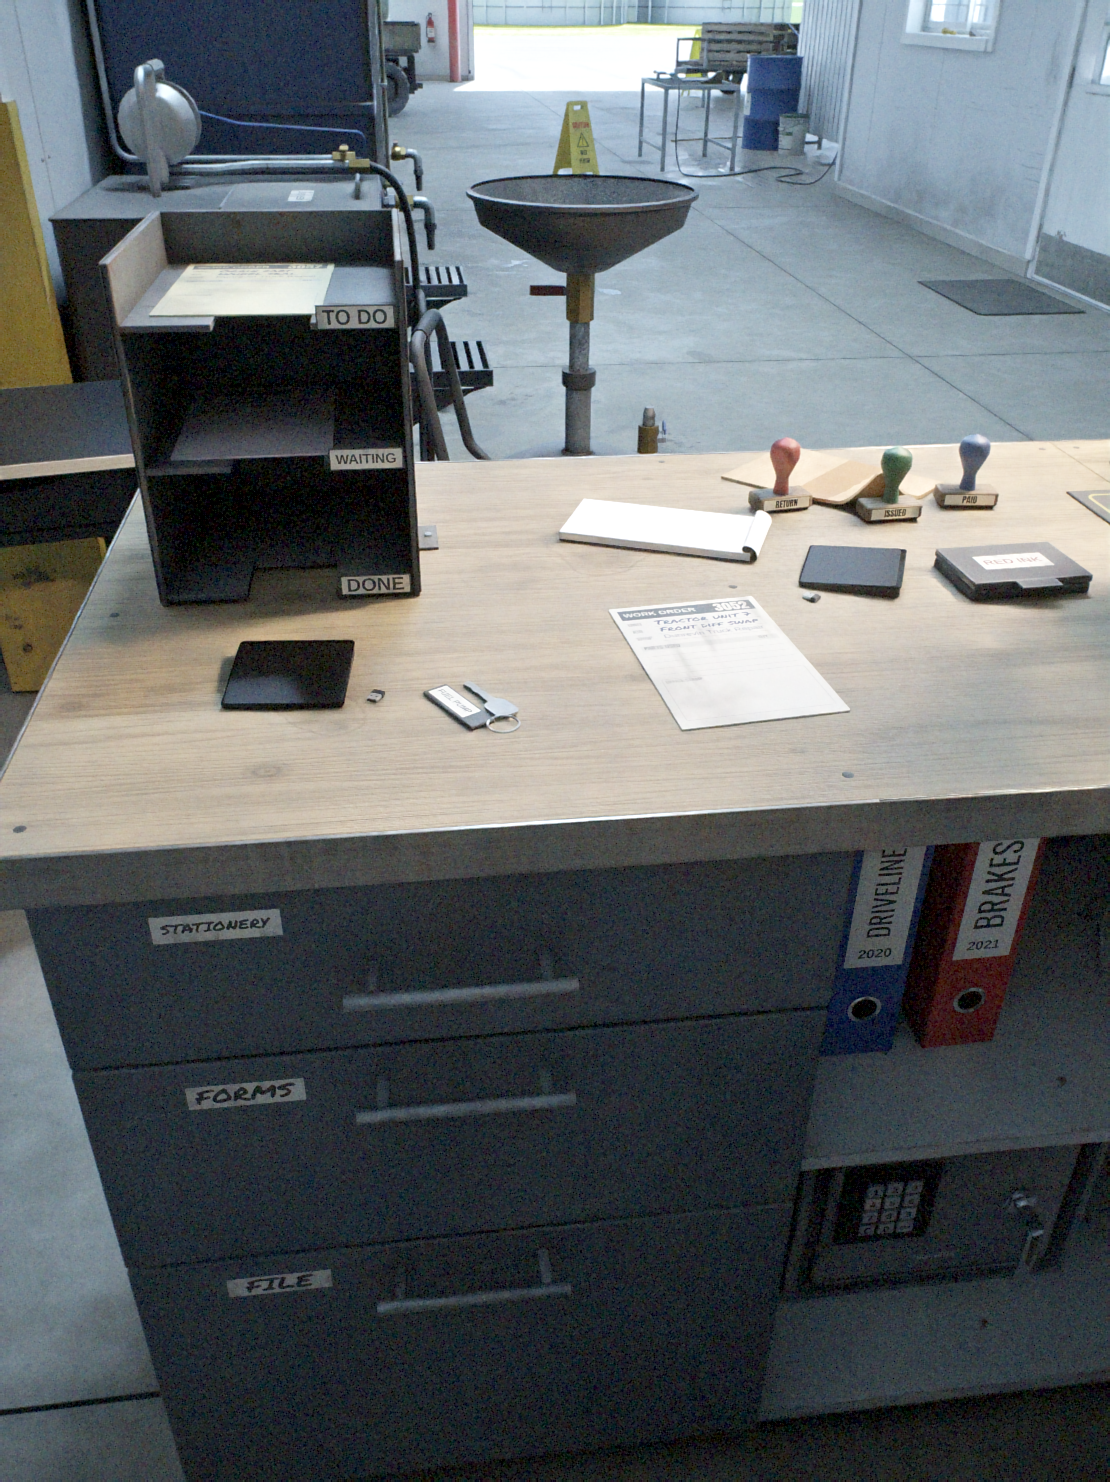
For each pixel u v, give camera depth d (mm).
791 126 12553
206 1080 927
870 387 5184
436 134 14260
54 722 932
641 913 893
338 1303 1091
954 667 1020
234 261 1204
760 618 1092
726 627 1076
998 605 1124
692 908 897
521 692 978
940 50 8207
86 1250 1607
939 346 5799
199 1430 1166
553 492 1372
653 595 1138
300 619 1088
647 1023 959
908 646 1052
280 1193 1005
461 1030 933
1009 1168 1340
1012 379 5305
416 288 3141
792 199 9942
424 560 1204
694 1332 1183
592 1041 957
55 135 2686
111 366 2584
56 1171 1713
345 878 826
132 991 872
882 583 1137
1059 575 1137
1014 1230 1402
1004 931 1156
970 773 880
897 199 9029
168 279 1132
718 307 6494
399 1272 1064
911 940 1147
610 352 5662
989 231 7667
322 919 859
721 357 5598
